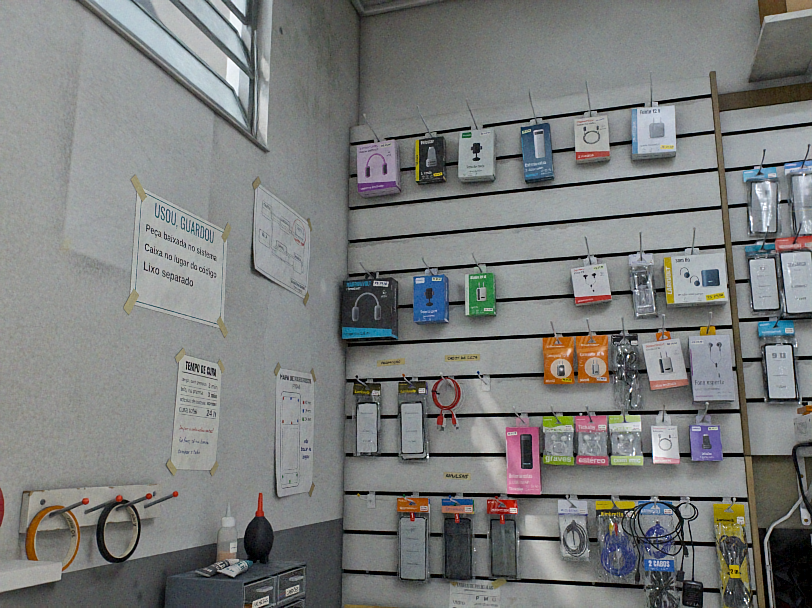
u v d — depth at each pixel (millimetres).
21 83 1050
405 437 2027
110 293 1201
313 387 1922
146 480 1259
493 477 1954
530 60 2242
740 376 1814
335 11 2244
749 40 2051
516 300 2046
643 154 1957
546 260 2042
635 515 1743
